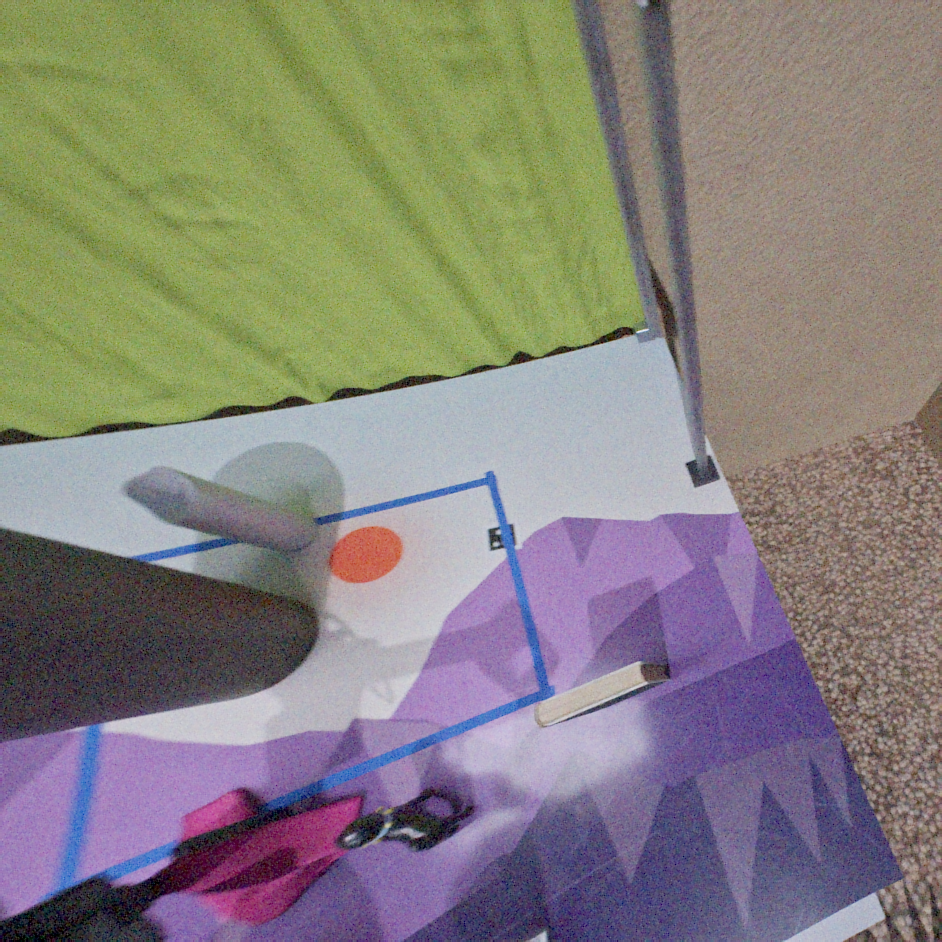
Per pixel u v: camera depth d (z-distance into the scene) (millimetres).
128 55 453
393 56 483
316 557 662
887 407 1611
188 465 707
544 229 631
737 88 630
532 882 528
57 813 561
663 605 643
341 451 722
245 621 544
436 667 609
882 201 848
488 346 749
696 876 529
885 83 694
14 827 558
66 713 447
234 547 665
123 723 589
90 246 546
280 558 660
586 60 496
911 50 676
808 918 519
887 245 939
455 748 575
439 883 529
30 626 412
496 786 560
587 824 546
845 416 1558
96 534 668
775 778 565
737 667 612
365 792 560
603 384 783
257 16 451
